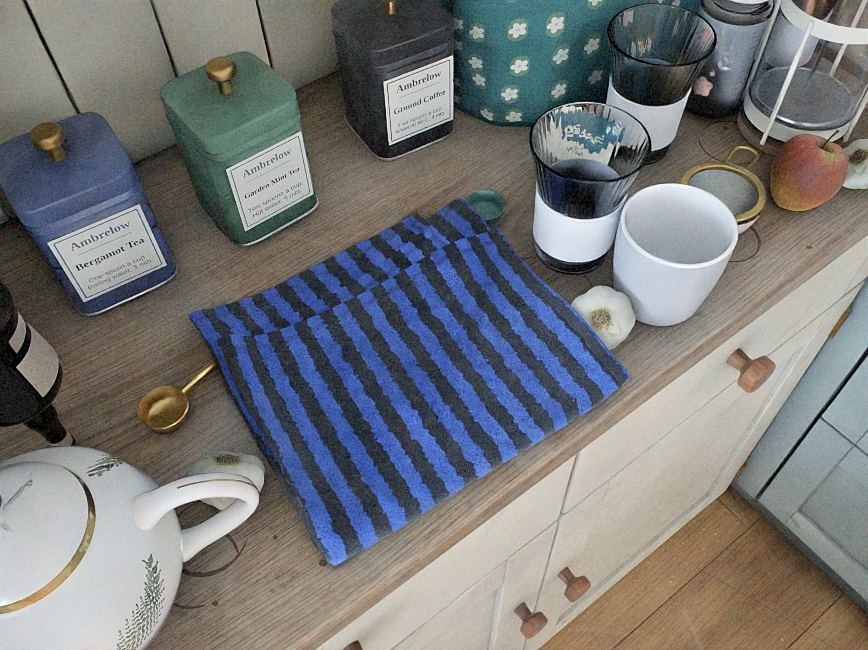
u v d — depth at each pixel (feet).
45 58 2.076
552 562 2.858
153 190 2.388
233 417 1.914
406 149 2.439
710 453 3.591
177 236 2.273
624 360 1.990
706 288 1.907
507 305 2.032
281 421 1.822
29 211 1.790
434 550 1.737
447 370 1.917
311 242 2.249
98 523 1.396
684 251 2.094
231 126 1.945
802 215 2.275
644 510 3.497
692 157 2.428
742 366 2.441
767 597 4.534
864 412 3.496
